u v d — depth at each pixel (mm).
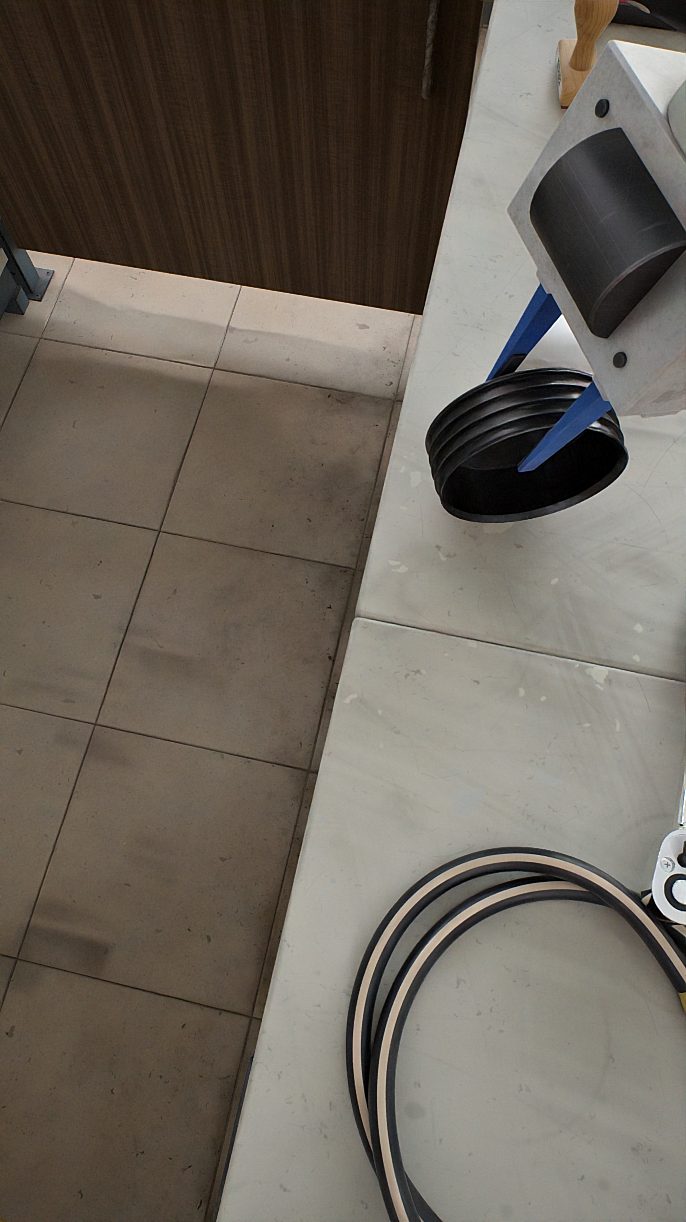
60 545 1547
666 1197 370
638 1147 378
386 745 447
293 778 1381
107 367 1696
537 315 379
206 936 1292
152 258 1599
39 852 1342
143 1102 1210
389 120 1208
